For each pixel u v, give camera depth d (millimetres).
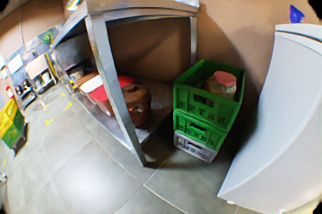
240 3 368
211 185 595
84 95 1114
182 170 704
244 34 489
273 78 357
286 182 163
